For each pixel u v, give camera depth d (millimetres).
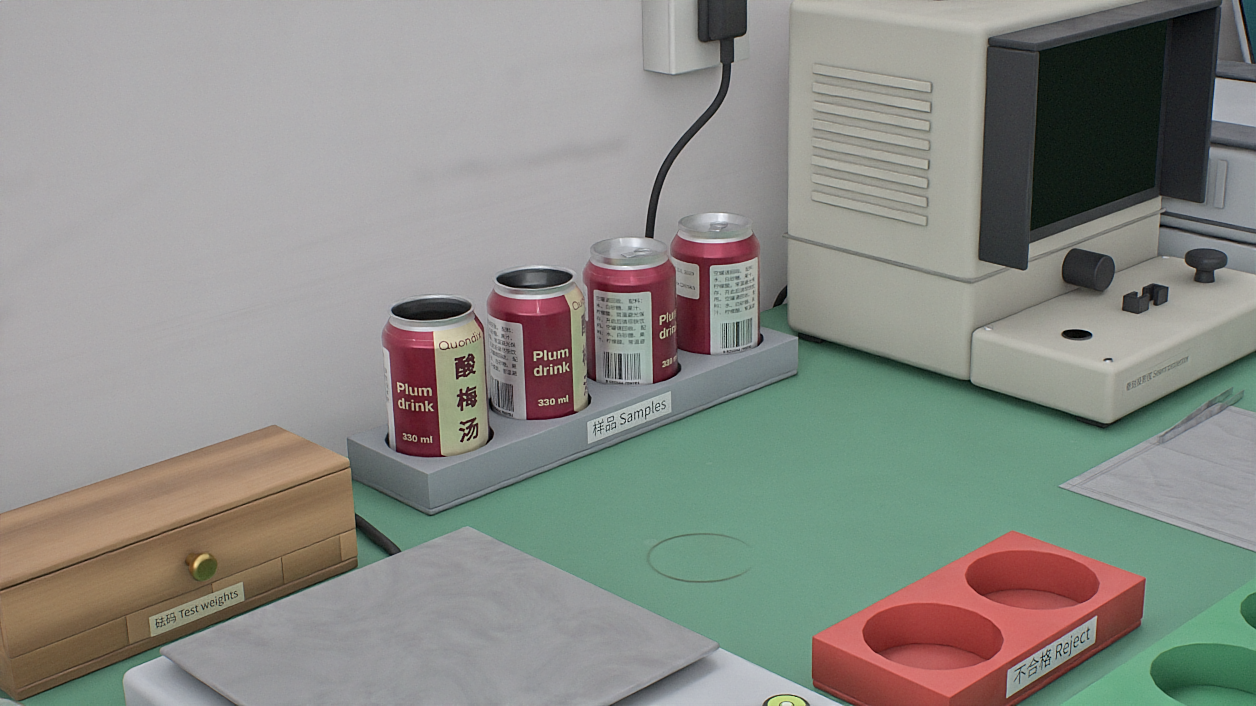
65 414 1135
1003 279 1350
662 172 1404
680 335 1366
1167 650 928
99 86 1099
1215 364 1354
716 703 839
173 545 1008
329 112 1218
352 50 1219
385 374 1190
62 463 1141
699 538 1131
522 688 833
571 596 916
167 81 1130
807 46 1378
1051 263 1390
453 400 1177
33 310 1103
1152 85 1423
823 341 1460
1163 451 1238
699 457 1250
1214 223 1524
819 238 1418
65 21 1075
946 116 1300
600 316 1290
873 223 1374
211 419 1210
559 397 1242
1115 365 1258
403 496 1187
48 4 1065
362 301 1274
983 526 1137
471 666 853
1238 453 1232
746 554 1109
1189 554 1094
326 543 1082
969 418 1304
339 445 1289
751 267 1346
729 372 1339
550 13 1331
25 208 1085
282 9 1175
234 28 1154
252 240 1200
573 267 1407
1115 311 1362
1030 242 1356
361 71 1228
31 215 1088
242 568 1044
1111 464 1220
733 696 844
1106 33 1296
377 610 907
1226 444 1247
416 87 1263
